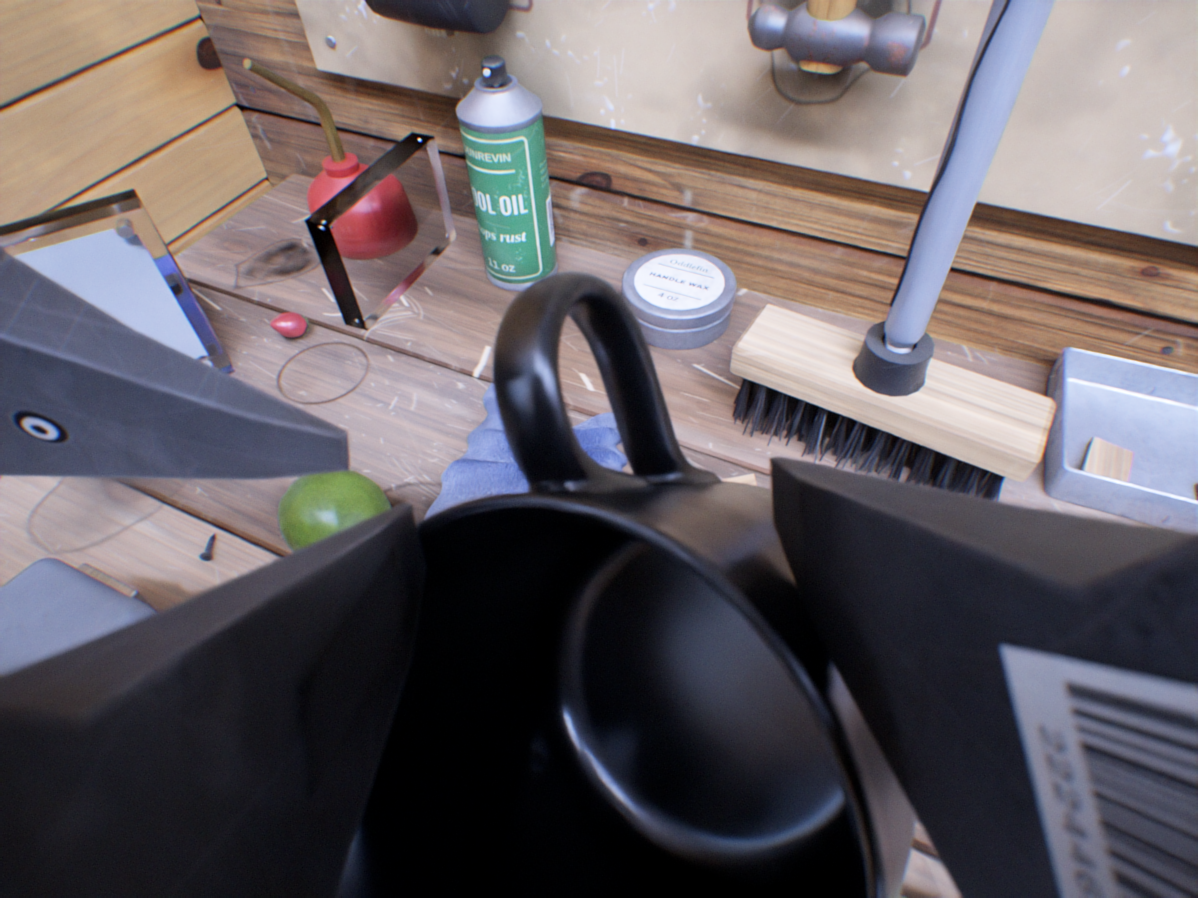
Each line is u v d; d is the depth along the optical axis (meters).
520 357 0.098
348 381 0.592
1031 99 0.450
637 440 0.131
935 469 0.497
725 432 0.546
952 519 0.062
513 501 0.094
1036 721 0.051
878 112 0.493
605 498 0.098
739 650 0.145
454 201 0.746
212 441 0.125
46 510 0.513
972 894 0.064
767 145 0.543
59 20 0.610
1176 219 0.461
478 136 0.558
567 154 0.647
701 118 0.551
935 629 0.062
